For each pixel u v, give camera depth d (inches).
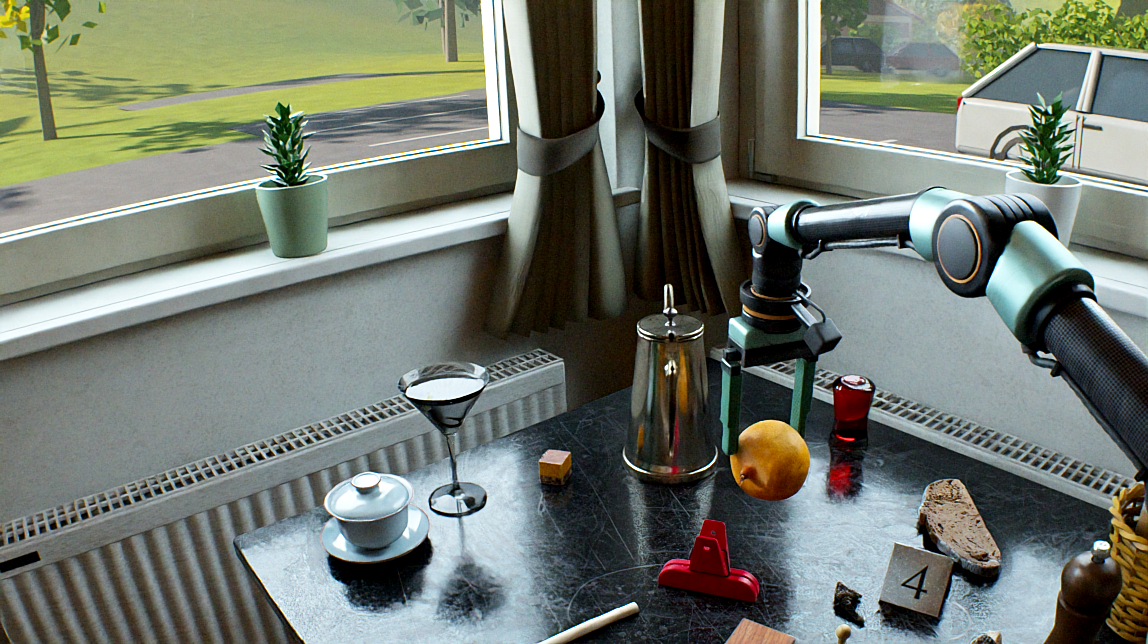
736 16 61.70
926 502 36.26
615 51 60.27
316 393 52.05
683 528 36.64
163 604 44.27
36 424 41.06
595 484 40.49
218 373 47.54
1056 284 17.03
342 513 34.16
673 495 39.23
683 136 55.48
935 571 29.96
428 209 59.44
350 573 34.20
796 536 35.51
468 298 57.68
